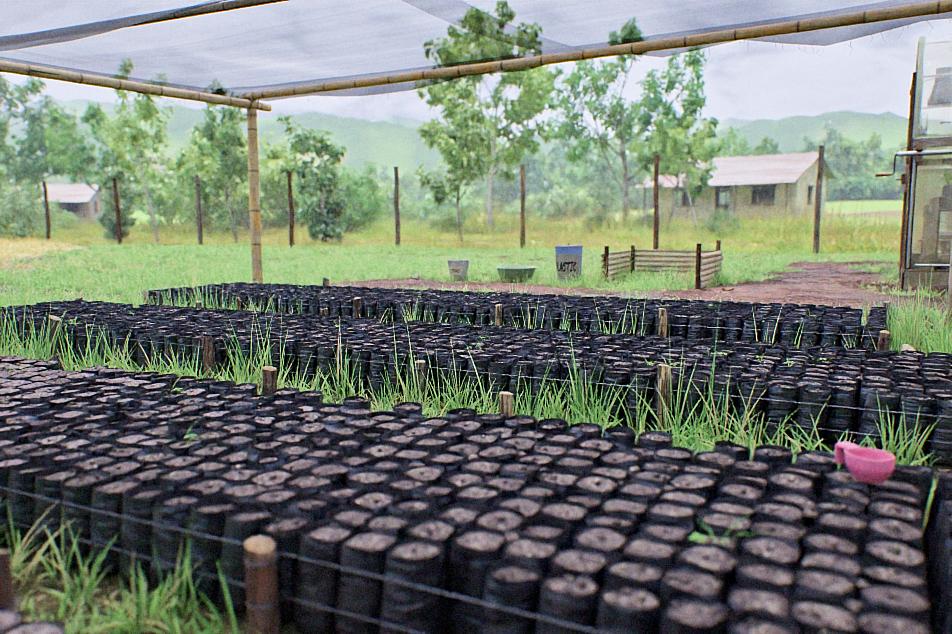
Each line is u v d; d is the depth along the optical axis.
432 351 3.191
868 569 1.236
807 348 3.128
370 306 4.972
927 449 2.283
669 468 1.705
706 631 1.030
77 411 2.263
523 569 1.229
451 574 1.335
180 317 4.344
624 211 27.812
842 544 1.325
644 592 1.136
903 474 1.632
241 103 7.292
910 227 6.933
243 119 21.114
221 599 1.446
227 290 5.971
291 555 1.343
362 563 1.280
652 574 1.215
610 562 1.248
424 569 1.240
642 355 3.032
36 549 1.694
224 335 3.632
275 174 29.863
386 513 1.461
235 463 1.761
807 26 5.114
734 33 5.322
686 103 27.609
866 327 3.685
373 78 6.727
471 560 1.292
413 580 1.239
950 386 2.444
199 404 2.309
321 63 5.765
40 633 1.036
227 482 1.652
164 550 1.502
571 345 3.289
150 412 2.227
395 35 4.901
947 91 8.107
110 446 1.915
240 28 4.660
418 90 29.055
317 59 5.594
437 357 3.098
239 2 4.245
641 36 5.314
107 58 5.404
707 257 7.646
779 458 1.743
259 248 7.578
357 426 2.047
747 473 1.674
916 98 7.627
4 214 23.905
